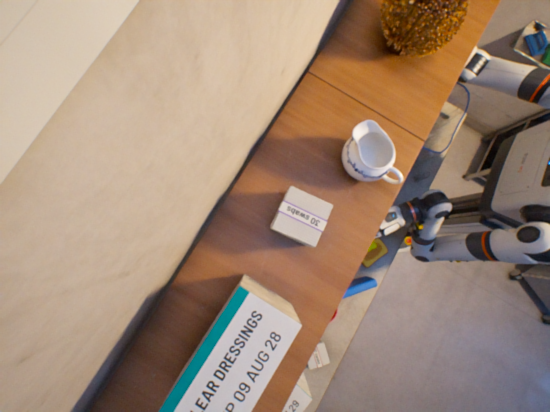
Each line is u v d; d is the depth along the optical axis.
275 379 0.453
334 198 0.502
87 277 0.203
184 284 0.461
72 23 0.092
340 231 0.495
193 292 0.460
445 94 0.550
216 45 0.189
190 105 0.203
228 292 0.465
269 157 0.502
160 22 0.131
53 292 0.174
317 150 0.512
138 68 0.135
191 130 0.228
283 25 0.289
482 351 1.936
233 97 0.273
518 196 0.739
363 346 1.874
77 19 0.093
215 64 0.203
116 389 0.432
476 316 1.966
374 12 0.562
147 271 0.328
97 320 0.268
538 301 2.018
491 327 1.964
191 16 0.149
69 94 0.109
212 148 0.301
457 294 1.976
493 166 0.886
